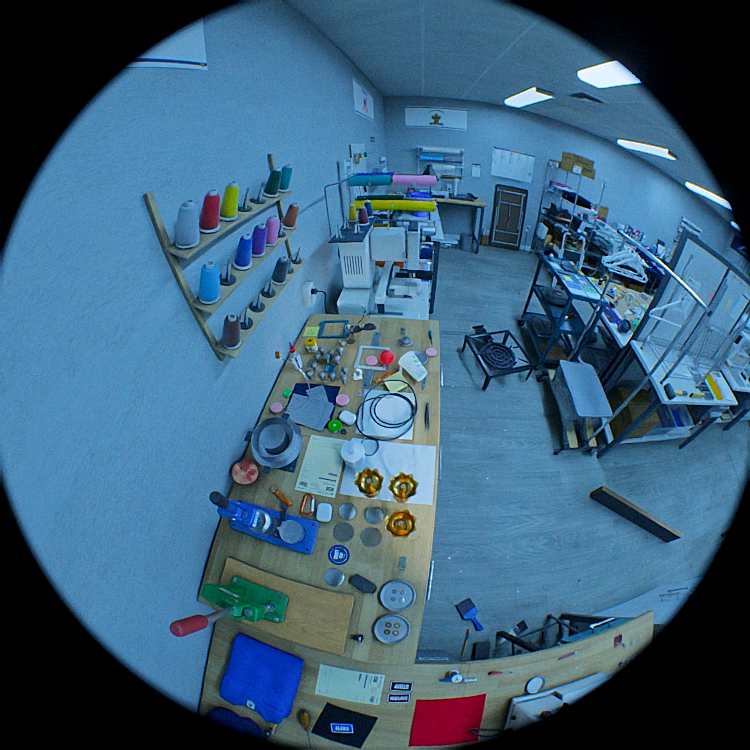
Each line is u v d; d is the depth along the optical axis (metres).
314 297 1.393
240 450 0.879
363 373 1.120
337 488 0.791
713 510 0.752
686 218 2.157
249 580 0.553
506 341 2.508
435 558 1.280
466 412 1.984
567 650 0.361
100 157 0.193
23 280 0.130
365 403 1.015
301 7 0.363
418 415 0.966
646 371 1.083
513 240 4.084
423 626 0.981
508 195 3.545
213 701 0.254
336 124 1.318
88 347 0.299
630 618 0.367
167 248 0.452
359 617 0.505
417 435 0.910
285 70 0.604
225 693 0.283
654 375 1.022
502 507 1.449
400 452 0.869
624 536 1.057
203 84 0.323
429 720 0.274
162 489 0.490
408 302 1.773
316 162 1.190
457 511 1.475
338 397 1.025
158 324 0.490
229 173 0.602
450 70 1.345
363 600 0.542
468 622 0.961
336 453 0.877
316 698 0.353
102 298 0.318
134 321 0.415
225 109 0.454
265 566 0.604
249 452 0.881
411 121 2.938
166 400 0.533
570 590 0.939
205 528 0.636
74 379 0.267
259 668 0.404
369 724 0.275
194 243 0.486
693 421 1.290
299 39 0.549
